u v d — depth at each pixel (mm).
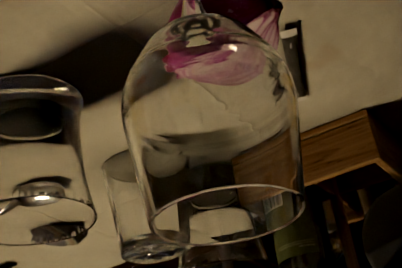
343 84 627
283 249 680
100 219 816
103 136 650
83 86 575
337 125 678
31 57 532
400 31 569
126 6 496
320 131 685
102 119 624
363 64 603
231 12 442
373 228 90
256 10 449
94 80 570
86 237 858
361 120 667
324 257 708
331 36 561
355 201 775
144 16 508
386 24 558
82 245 879
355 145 662
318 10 530
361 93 646
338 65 599
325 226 709
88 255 912
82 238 816
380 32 566
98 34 518
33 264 912
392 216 88
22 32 506
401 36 575
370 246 89
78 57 540
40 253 882
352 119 672
